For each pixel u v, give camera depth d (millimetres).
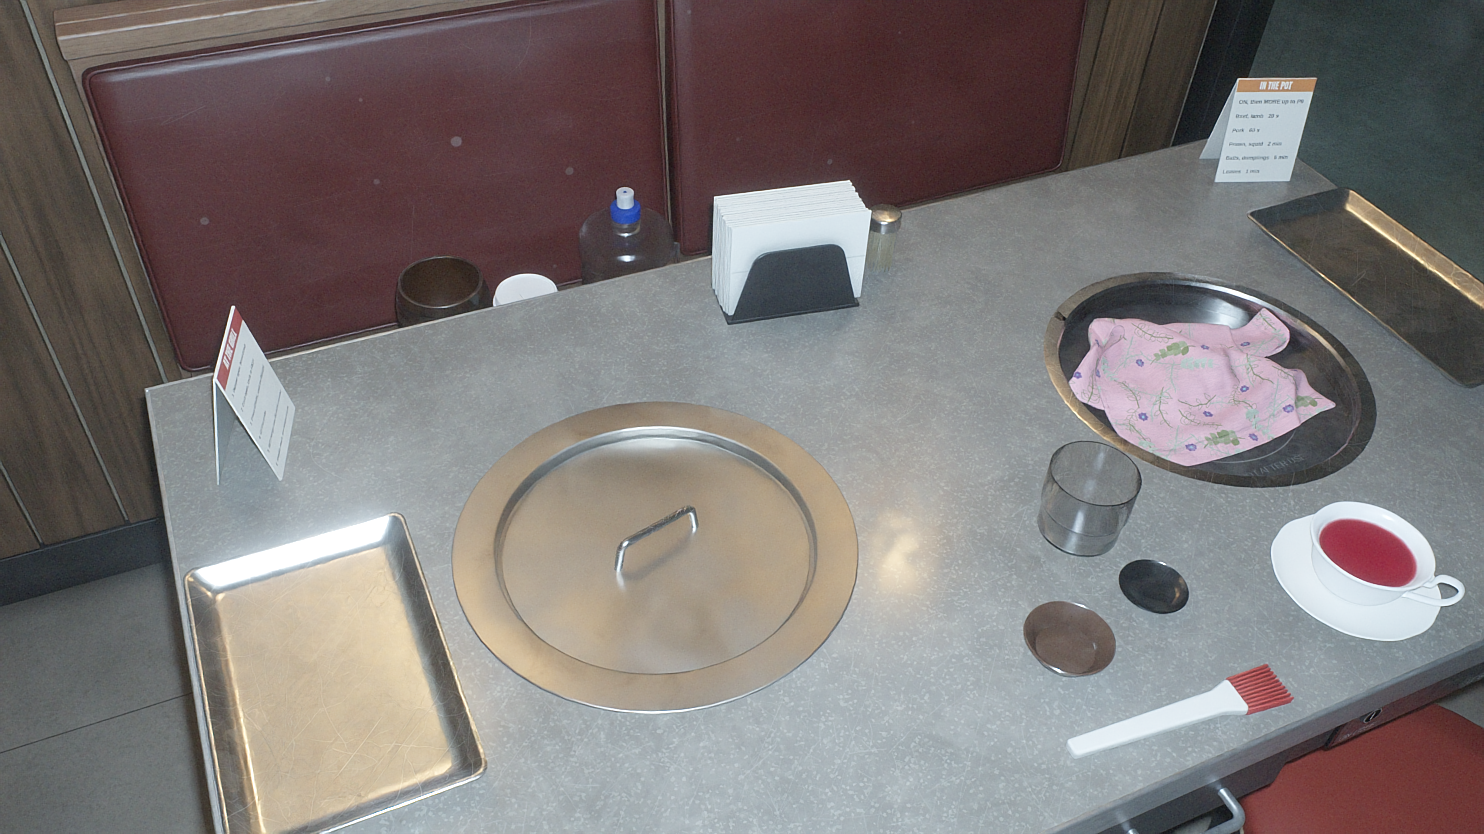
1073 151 2367
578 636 1116
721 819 983
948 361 1395
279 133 1606
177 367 1856
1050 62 2074
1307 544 1204
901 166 2062
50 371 1777
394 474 1237
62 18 1455
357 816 949
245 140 1593
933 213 1606
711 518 1223
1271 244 1585
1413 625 1131
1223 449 1356
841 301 1446
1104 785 1018
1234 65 2327
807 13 1829
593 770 1009
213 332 1725
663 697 1059
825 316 1445
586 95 1755
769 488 1257
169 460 1239
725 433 1294
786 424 1311
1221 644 1126
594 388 1340
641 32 1744
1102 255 1553
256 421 1195
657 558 1183
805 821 984
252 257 1686
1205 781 1058
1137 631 1132
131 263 1720
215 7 1490
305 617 1102
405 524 1162
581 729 1036
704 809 988
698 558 1185
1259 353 1464
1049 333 1437
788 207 1382
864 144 2009
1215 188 1675
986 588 1162
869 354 1399
